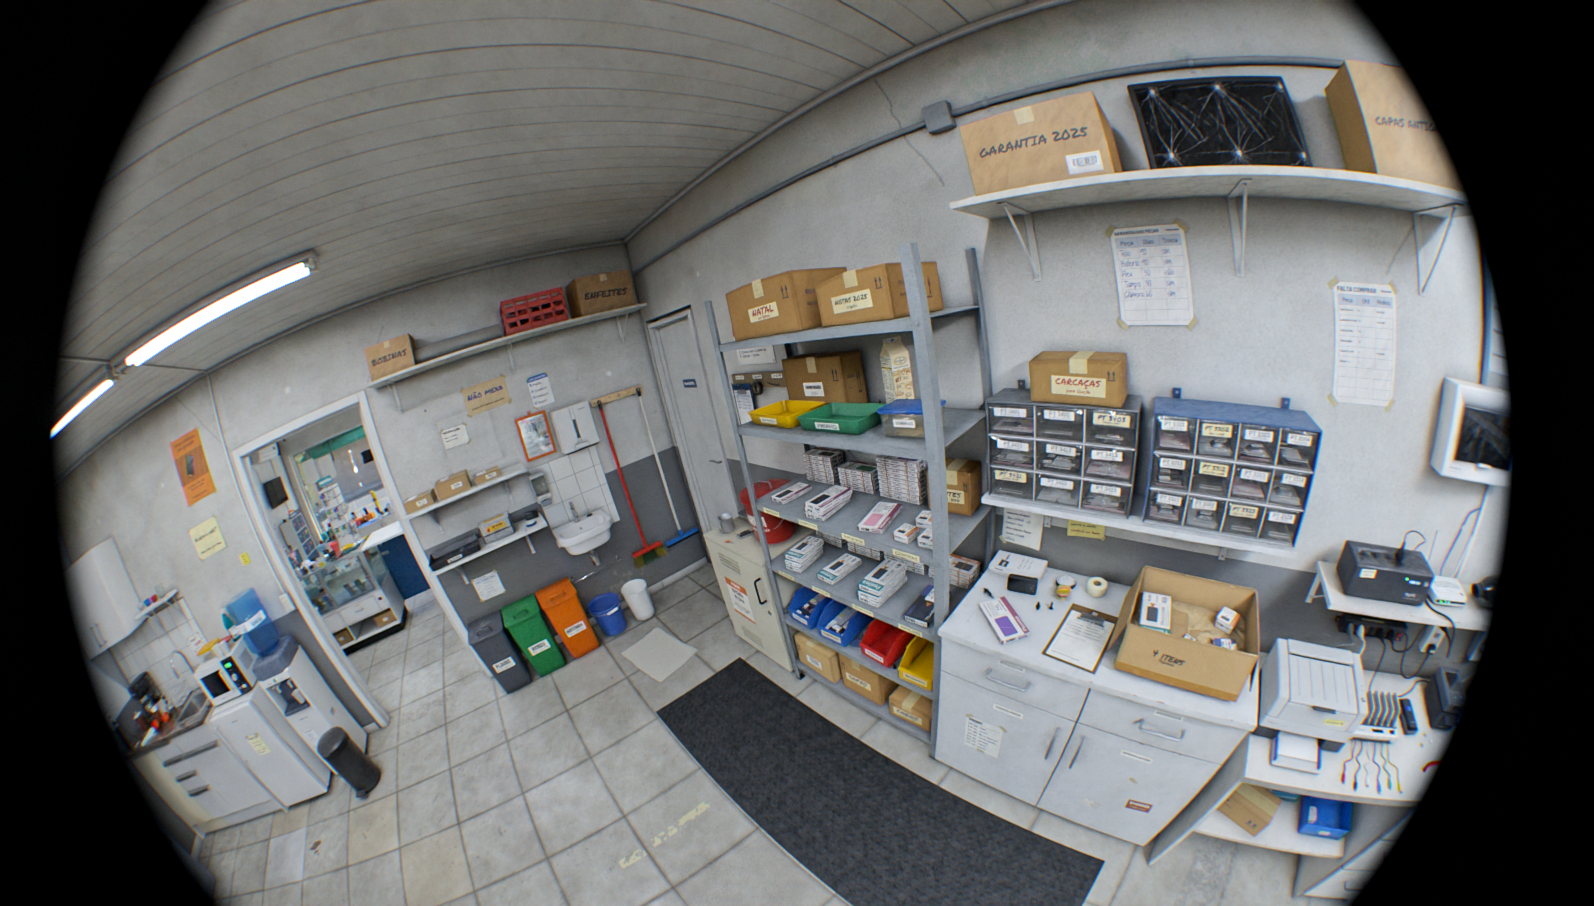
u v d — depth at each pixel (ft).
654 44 2.478
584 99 3.014
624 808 4.665
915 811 4.092
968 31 2.529
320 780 3.376
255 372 3.856
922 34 2.730
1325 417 1.513
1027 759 3.370
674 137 4.509
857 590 4.996
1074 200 2.531
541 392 8.293
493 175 3.787
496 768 5.206
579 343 8.732
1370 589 0.957
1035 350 3.603
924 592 4.764
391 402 6.118
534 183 4.493
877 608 4.809
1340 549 1.454
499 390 7.670
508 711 6.654
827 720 5.988
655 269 8.411
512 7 1.444
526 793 4.774
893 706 5.311
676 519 10.653
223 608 3.122
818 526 5.008
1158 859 1.954
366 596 8.714
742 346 4.902
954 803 4.037
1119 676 2.519
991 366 4.029
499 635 7.029
